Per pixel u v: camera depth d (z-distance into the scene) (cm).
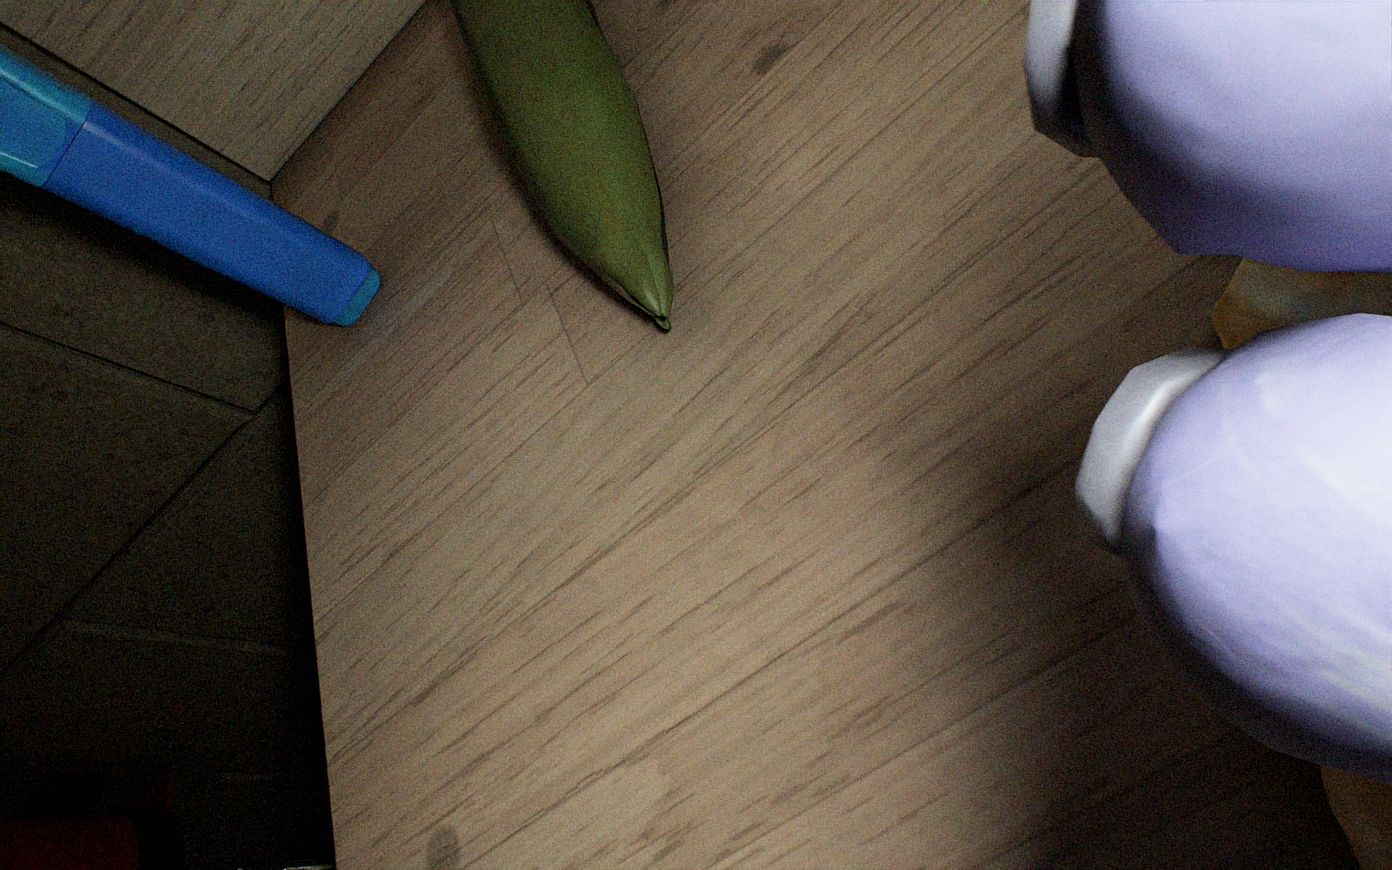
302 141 32.9
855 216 15.5
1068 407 12.0
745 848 12.5
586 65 17.9
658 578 15.3
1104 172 12.9
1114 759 10.2
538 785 15.2
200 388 42.5
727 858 12.6
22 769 62.5
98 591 51.3
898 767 11.7
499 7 19.1
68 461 42.8
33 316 36.2
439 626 18.3
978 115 14.7
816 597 13.3
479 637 17.5
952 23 15.8
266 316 40.7
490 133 24.6
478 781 16.1
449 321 22.4
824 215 16.0
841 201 15.8
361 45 31.0
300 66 30.8
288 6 29.1
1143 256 12.1
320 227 29.3
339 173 30.0
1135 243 12.3
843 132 16.4
